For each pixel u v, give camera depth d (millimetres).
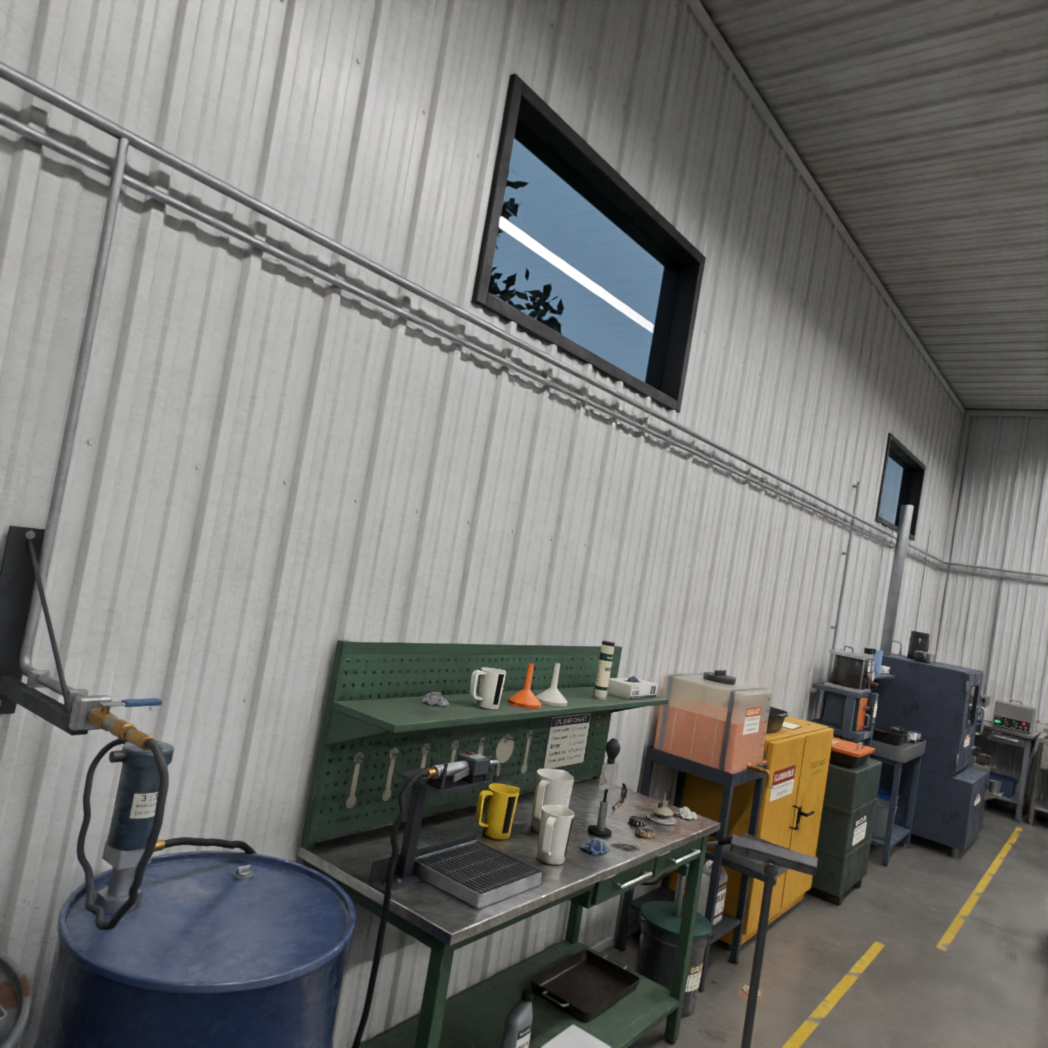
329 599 2402
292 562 2266
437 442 2681
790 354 5155
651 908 3693
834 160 4842
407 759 2679
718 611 4694
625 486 3711
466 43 2600
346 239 2292
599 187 3385
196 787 2132
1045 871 6785
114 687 1929
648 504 3889
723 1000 3727
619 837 2959
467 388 2779
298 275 2204
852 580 6859
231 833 2217
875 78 4068
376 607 2565
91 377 1810
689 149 3790
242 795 2223
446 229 2627
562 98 3022
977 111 4202
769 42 3907
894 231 5602
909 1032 3752
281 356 2189
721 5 3738
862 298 6182
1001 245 5574
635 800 3474
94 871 1944
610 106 3280
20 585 1717
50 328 1730
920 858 6501
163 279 1914
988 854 6983
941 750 6793
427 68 2490
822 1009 3810
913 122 4372
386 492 2542
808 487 5704
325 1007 1622
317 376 2266
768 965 4156
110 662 1908
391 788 2635
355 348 2385
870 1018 3812
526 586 3177
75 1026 1454
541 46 2891
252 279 2074
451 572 2818
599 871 2597
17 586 1713
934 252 5826
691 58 3743
